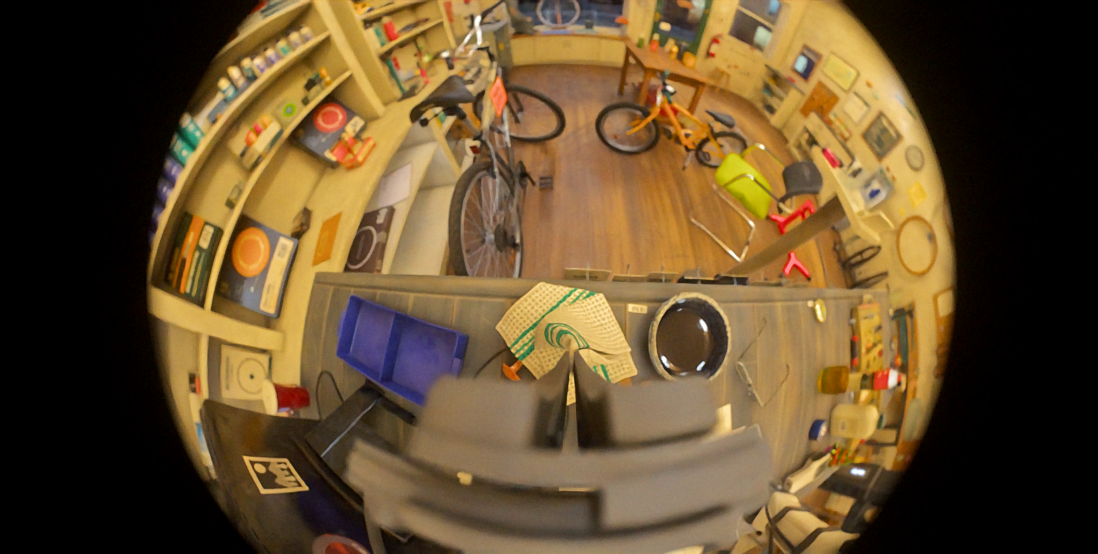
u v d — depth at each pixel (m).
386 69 0.831
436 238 1.342
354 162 0.637
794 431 0.243
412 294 0.397
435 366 0.348
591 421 0.052
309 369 0.343
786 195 0.715
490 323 0.375
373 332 0.370
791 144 1.731
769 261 0.634
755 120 2.044
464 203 0.717
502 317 0.377
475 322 0.376
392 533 0.106
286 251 0.483
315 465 0.128
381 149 0.684
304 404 0.288
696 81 1.099
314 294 0.412
